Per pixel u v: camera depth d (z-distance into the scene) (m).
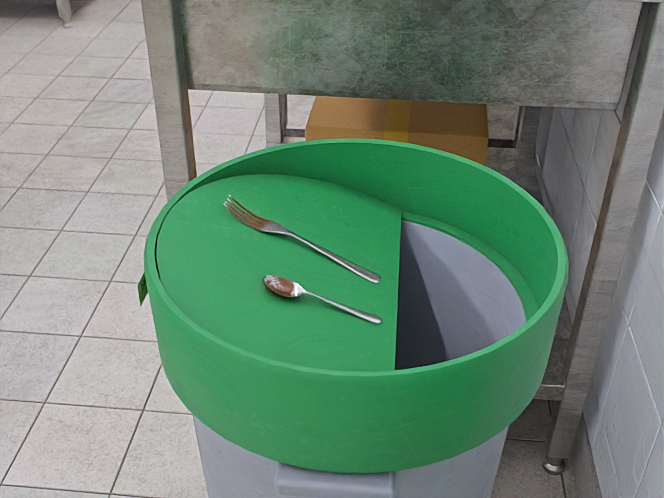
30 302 1.819
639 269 1.145
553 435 1.370
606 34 0.999
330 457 0.695
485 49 1.025
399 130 1.538
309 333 0.774
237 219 0.877
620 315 1.225
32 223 2.092
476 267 0.970
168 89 1.061
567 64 1.026
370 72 1.058
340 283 0.855
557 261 0.783
